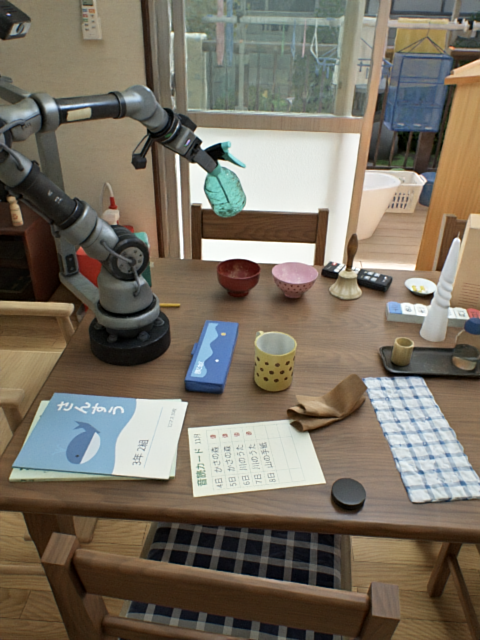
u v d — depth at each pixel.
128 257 0.995
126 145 2.439
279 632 0.871
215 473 0.850
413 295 1.352
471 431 0.945
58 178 1.091
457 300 1.290
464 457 0.885
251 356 1.117
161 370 1.070
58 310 1.301
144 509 0.792
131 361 1.072
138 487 0.824
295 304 1.300
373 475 0.855
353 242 1.272
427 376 1.074
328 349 1.145
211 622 0.877
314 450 0.897
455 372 1.078
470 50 3.567
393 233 3.444
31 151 2.482
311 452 0.893
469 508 0.806
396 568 1.473
